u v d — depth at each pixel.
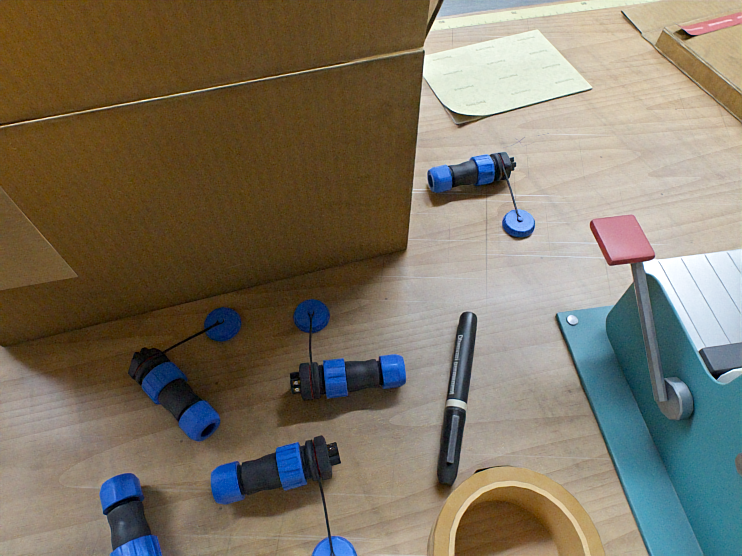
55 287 0.381
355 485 0.365
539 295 0.450
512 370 0.412
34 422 0.390
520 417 0.391
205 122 0.304
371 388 0.404
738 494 0.298
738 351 0.314
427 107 0.586
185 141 0.311
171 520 0.353
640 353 0.378
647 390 0.375
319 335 0.429
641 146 0.551
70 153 0.295
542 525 0.351
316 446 0.351
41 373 0.412
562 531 0.326
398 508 0.357
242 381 0.408
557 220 0.496
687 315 0.344
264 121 0.315
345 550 0.336
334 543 0.338
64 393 0.403
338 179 0.374
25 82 0.254
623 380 0.401
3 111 0.264
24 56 0.242
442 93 0.595
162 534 0.348
